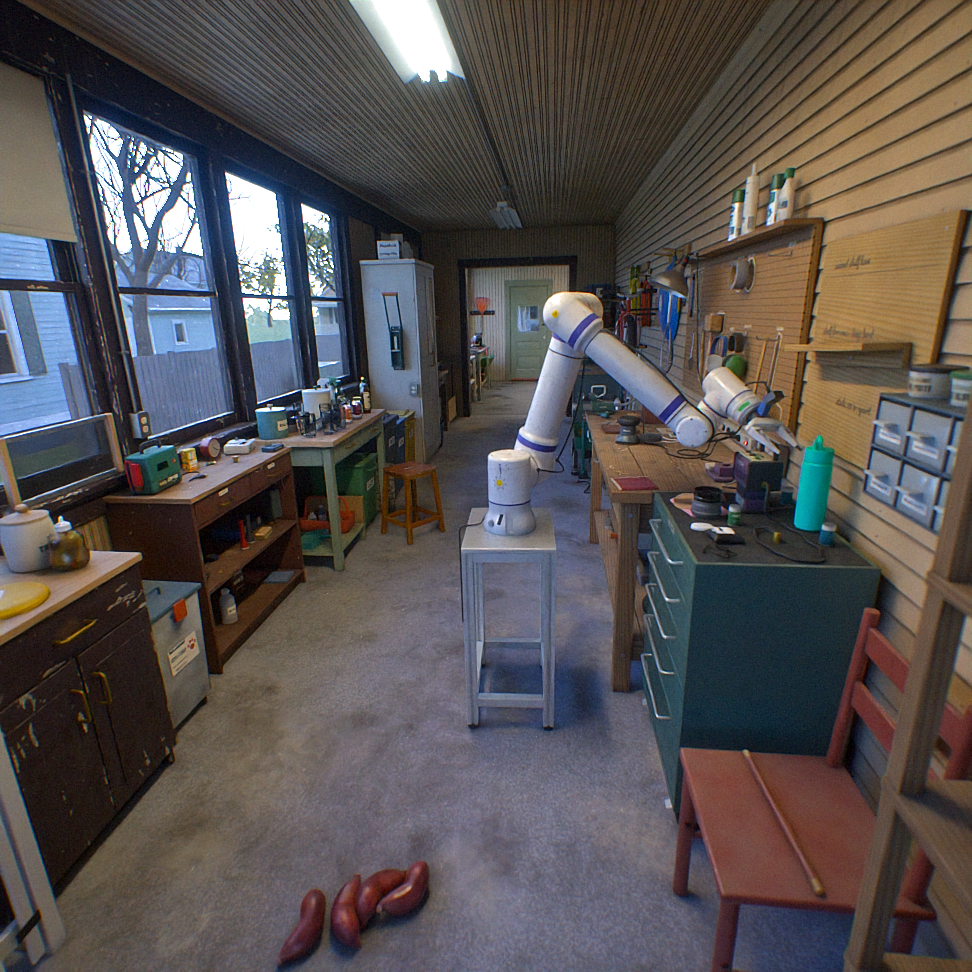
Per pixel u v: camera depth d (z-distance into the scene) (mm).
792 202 1911
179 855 1736
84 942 1502
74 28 2230
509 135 3757
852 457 1583
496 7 2168
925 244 1284
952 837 770
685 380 3533
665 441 2860
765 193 2322
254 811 1884
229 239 3339
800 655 1503
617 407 4379
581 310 1848
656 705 1976
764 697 1550
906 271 1352
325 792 1951
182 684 2243
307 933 1453
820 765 1423
